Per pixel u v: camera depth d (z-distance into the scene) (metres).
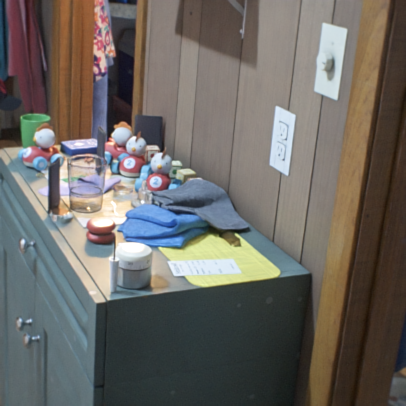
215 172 1.715
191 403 1.374
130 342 1.275
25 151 1.800
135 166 1.774
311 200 1.366
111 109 5.001
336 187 1.270
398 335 1.367
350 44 1.227
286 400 1.466
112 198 1.651
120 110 4.870
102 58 3.112
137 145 1.786
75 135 2.973
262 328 1.380
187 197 1.582
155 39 1.976
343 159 1.247
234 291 1.326
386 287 1.299
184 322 1.306
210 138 1.725
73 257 1.375
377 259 1.283
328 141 1.304
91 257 1.374
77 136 2.977
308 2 1.326
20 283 1.814
